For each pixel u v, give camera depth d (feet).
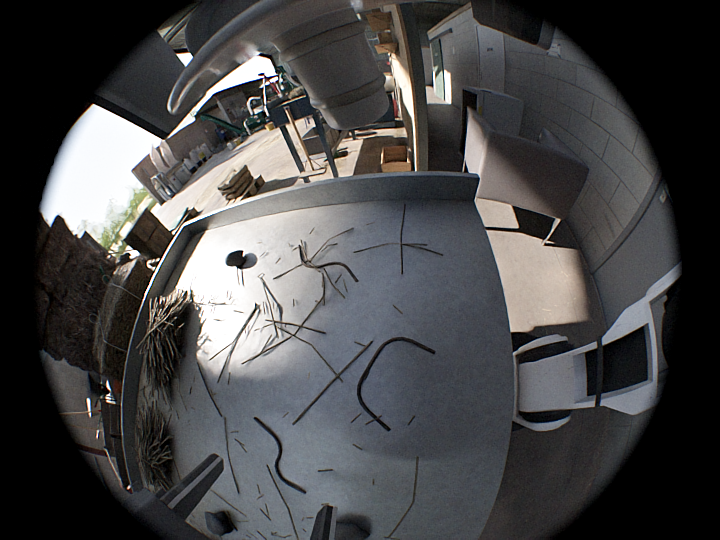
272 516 0.300
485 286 0.610
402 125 8.129
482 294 0.599
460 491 0.289
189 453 0.446
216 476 0.195
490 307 0.569
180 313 0.827
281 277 0.831
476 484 0.286
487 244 0.691
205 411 0.566
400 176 0.801
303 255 0.867
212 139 23.457
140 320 0.839
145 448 0.312
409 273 0.706
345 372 0.577
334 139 5.494
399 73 4.191
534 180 2.113
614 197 1.185
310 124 12.359
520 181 2.292
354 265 0.776
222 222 1.207
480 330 0.543
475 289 0.615
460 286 0.635
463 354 0.522
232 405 0.572
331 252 0.838
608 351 0.345
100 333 0.931
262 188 7.192
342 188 0.908
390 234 0.819
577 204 2.628
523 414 0.730
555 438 1.334
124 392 0.532
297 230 0.970
